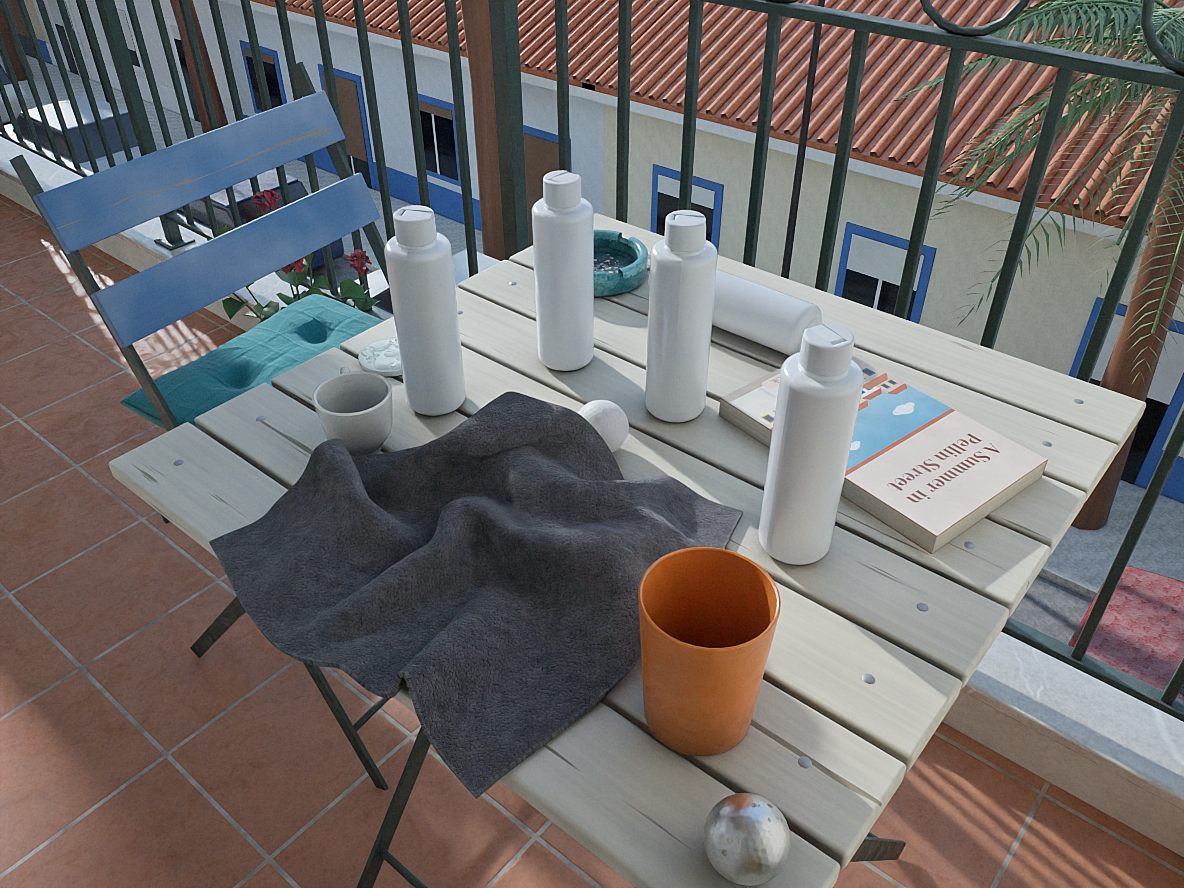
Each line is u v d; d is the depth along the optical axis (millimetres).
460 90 1509
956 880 1225
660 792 523
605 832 504
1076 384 830
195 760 1371
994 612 624
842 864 499
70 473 1883
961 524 674
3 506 1807
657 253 709
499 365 859
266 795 1326
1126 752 1245
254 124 1171
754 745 546
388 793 1328
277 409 807
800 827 508
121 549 1713
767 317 847
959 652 598
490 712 560
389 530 655
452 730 547
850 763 536
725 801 478
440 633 576
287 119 1206
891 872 1234
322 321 1331
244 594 639
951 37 990
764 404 779
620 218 1412
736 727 528
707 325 738
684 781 528
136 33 2058
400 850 1262
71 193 1012
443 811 1306
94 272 2547
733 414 782
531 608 618
